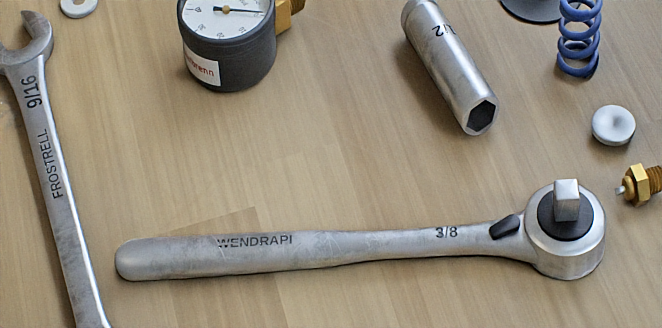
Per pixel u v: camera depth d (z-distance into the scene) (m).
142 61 0.697
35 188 0.653
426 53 0.671
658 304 0.597
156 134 0.668
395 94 0.675
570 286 0.605
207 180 0.650
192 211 0.640
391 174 0.647
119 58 0.699
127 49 0.702
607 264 0.611
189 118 0.673
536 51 0.687
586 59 0.682
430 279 0.611
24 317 0.610
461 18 0.703
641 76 0.674
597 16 0.663
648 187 0.621
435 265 0.615
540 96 0.670
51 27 0.714
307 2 0.715
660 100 0.664
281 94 0.679
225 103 0.678
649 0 0.703
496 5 0.707
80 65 0.698
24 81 0.684
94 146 0.666
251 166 0.654
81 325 0.597
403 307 0.603
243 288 0.613
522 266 0.612
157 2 0.721
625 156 0.646
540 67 0.681
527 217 0.609
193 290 0.614
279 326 0.601
